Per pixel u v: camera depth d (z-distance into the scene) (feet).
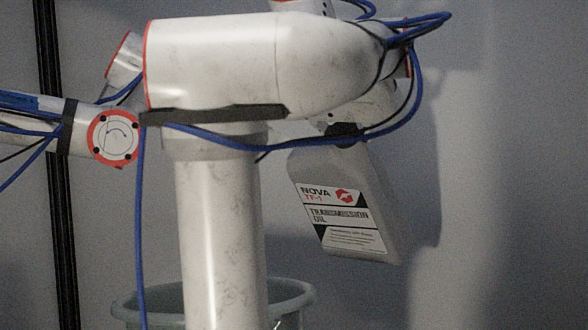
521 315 8.331
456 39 8.369
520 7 8.114
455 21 8.360
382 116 7.501
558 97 8.043
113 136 7.434
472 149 8.391
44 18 10.109
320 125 7.782
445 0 8.382
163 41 5.656
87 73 10.073
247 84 5.598
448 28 8.391
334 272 9.055
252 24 5.646
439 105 8.484
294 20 5.638
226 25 5.662
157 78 5.633
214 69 5.602
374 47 5.810
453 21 8.367
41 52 10.172
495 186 8.332
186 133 5.651
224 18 5.708
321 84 5.608
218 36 5.632
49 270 10.302
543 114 8.107
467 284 8.513
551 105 8.073
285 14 5.678
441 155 8.514
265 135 5.763
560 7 7.976
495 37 8.224
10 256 10.055
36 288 10.222
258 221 5.786
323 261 9.094
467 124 8.391
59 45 10.196
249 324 5.757
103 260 10.190
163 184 9.788
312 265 9.147
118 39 9.872
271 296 7.879
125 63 7.773
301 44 5.582
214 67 5.602
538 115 8.125
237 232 5.715
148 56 5.642
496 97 8.263
